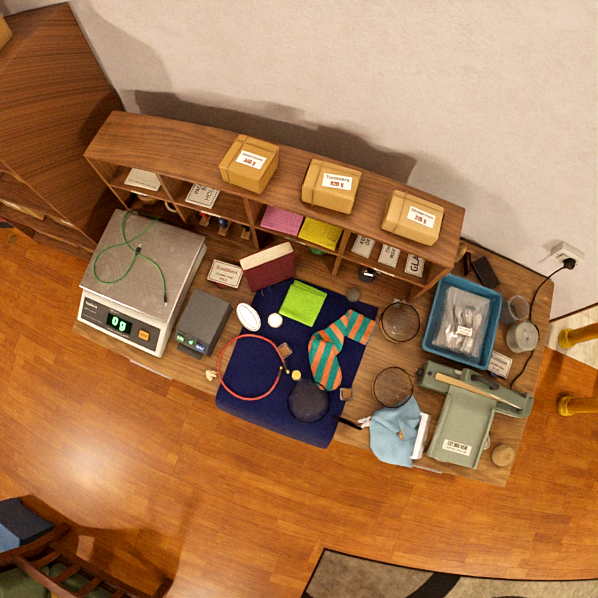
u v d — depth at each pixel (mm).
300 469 1868
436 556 1754
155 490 1831
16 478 1805
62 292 2048
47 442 1865
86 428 1891
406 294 1253
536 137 724
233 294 1265
